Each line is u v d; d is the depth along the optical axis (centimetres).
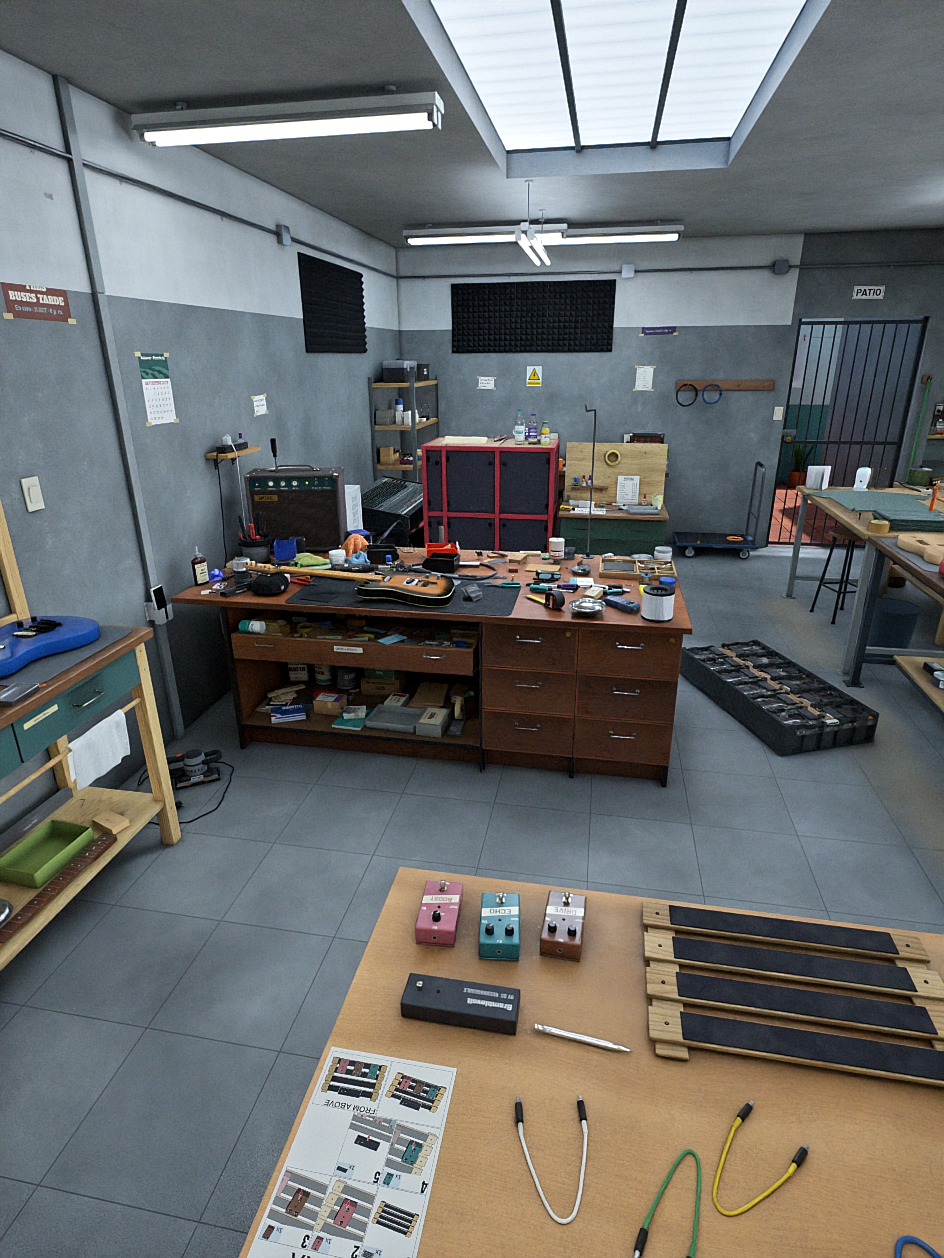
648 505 489.4
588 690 287.6
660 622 274.3
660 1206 78.5
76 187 256.2
